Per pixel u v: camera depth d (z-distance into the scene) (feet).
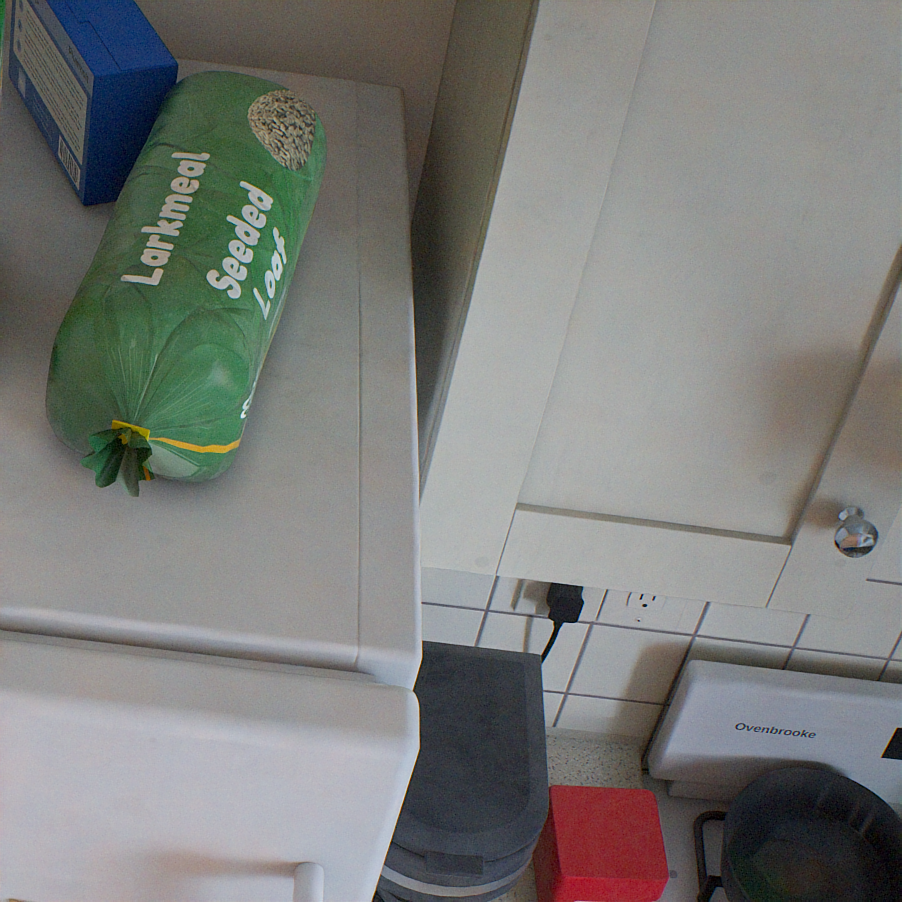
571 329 4.471
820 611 4.970
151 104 4.539
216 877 4.040
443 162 5.017
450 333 4.625
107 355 3.859
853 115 3.962
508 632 6.662
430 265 5.081
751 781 6.779
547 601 6.461
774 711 6.511
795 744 6.617
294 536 4.024
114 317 3.844
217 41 5.226
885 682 6.483
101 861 4.044
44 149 4.850
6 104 4.971
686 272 4.315
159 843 3.979
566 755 6.923
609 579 4.981
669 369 4.515
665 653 6.647
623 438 4.681
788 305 4.338
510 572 5.005
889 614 6.389
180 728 3.729
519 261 4.325
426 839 5.521
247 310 3.925
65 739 3.780
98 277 3.937
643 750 7.013
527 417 4.638
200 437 3.935
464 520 4.896
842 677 6.490
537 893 6.508
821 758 6.654
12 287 4.493
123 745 3.774
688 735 6.644
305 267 4.596
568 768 6.885
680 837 6.792
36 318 4.426
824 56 3.874
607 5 3.843
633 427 4.652
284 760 3.753
